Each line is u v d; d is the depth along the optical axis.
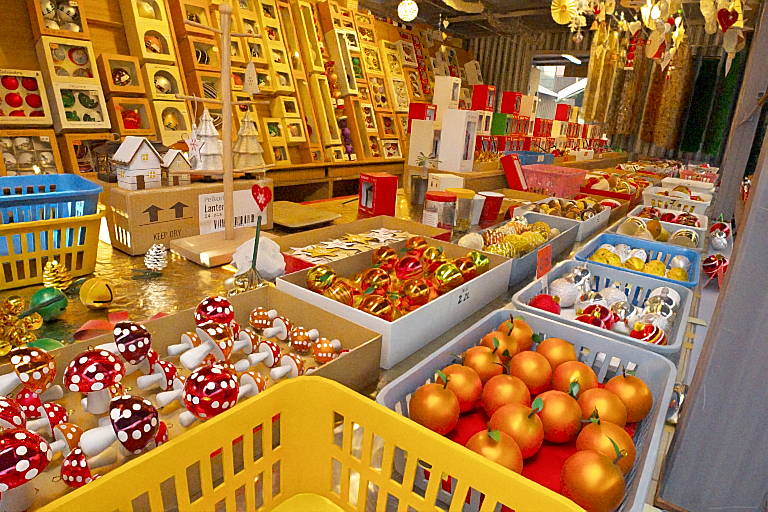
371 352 0.443
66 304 0.528
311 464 0.307
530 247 0.868
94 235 0.655
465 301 0.606
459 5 3.166
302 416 0.304
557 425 0.337
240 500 0.306
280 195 3.181
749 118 1.419
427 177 1.413
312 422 0.305
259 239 0.660
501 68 5.021
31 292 0.596
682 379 0.503
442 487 0.318
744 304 0.270
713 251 1.103
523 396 0.359
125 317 0.547
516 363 0.409
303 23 2.820
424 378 0.381
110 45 1.984
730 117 3.879
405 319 0.487
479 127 1.946
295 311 0.530
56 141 1.778
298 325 0.531
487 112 1.942
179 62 2.177
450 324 0.585
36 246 0.602
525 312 0.501
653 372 0.423
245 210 0.929
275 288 0.546
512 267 0.745
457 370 0.376
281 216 1.042
